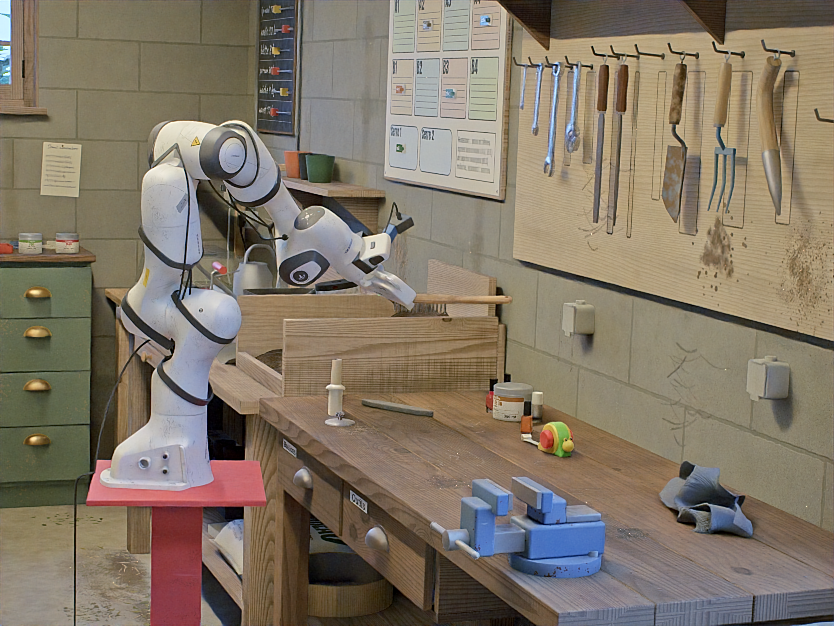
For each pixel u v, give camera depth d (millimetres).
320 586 4324
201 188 6638
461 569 2914
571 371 3837
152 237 3083
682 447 3350
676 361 3368
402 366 4095
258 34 6438
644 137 3438
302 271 3371
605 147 3607
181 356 3127
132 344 5509
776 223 2969
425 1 4667
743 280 3079
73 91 6403
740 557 2665
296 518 3879
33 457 6125
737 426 3148
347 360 4040
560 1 3813
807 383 2924
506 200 4183
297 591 3906
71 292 6090
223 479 3237
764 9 2998
